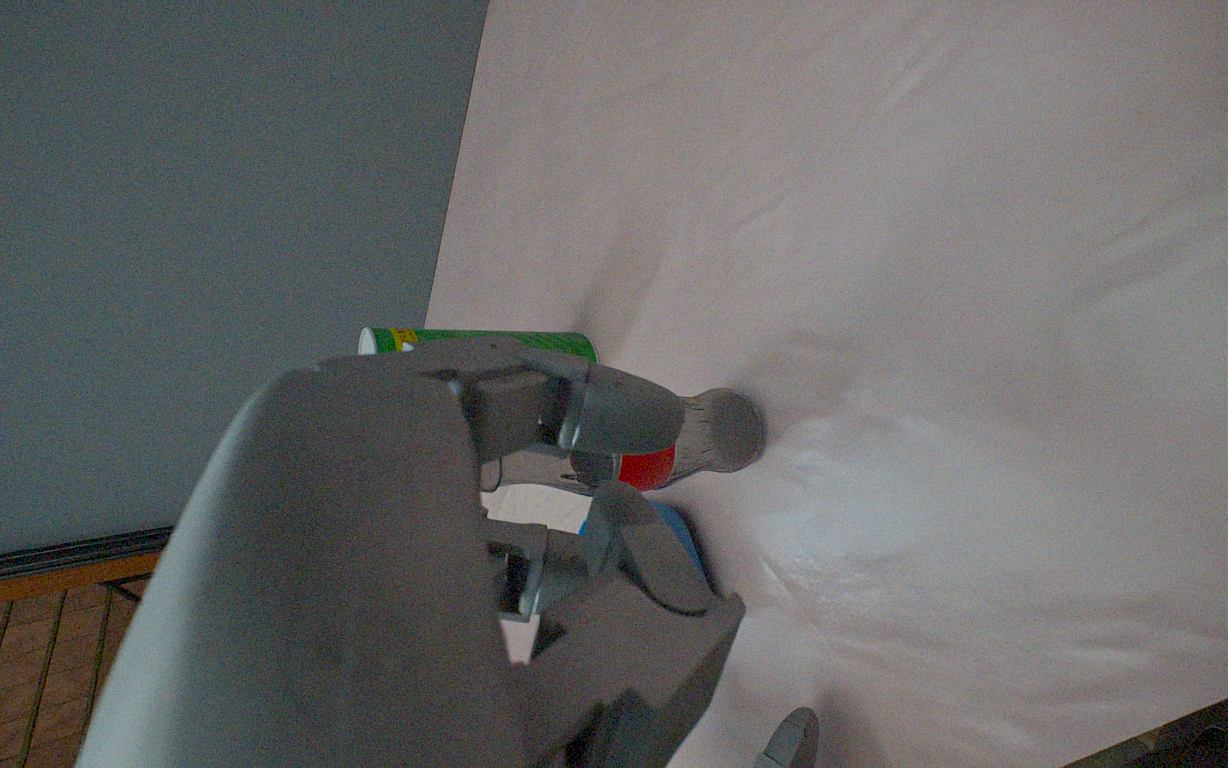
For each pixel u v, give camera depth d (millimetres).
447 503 63
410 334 337
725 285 305
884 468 231
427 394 83
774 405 279
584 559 147
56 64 451
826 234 251
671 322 345
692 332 329
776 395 278
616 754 77
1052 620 184
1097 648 174
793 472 270
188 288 619
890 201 226
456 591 55
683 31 328
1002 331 194
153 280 595
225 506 52
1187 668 158
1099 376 172
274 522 51
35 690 3809
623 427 132
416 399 80
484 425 107
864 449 239
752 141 286
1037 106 184
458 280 688
